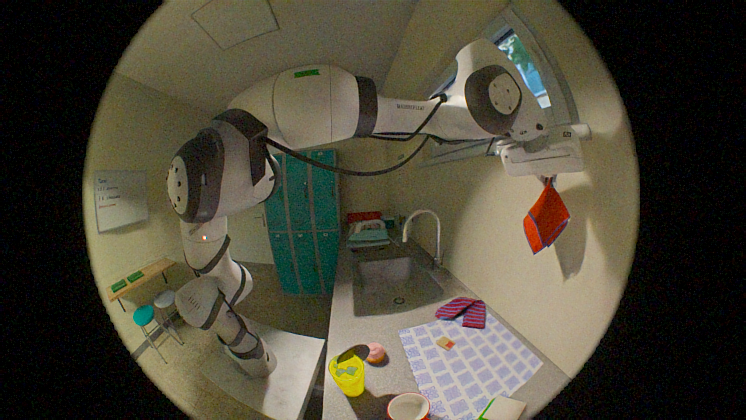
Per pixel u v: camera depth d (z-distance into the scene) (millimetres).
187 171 98
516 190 362
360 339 391
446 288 603
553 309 136
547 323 132
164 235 863
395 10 625
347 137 201
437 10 405
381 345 329
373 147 2129
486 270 486
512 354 156
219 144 124
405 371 249
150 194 688
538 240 202
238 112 130
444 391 148
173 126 931
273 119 140
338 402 157
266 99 130
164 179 913
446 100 183
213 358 195
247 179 183
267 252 2130
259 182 212
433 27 523
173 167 92
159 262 660
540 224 190
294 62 1200
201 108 1345
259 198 231
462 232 675
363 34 925
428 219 1049
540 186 264
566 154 106
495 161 447
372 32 900
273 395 162
